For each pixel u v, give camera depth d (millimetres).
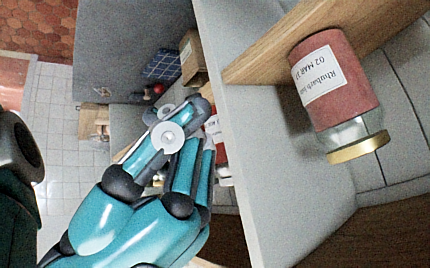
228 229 427
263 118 315
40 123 1699
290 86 395
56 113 1840
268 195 240
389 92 312
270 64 288
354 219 253
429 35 260
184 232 53
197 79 774
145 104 1308
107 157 1861
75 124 1884
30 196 127
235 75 296
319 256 186
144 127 1218
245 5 482
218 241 352
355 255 154
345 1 198
